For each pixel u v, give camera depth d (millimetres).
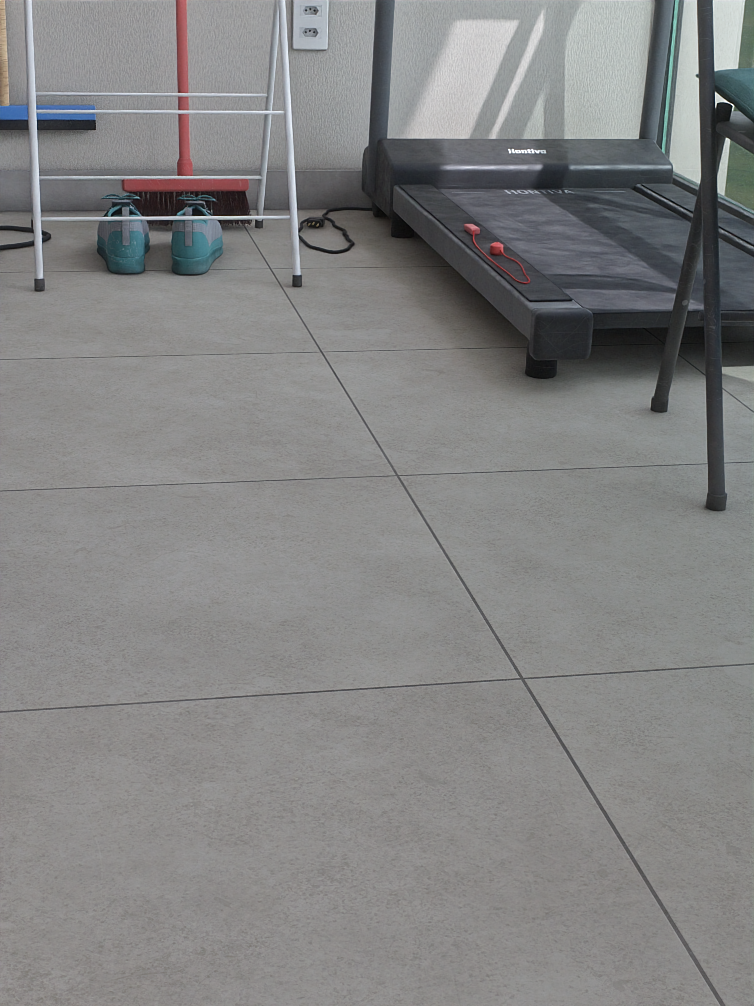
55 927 1290
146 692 1654
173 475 2229
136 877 1356
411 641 1782
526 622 1836
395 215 3592
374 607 1859
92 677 1680
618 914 1331
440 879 1368
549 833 1438
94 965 1248
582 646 1784
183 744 1561
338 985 1236
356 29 3813
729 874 1389
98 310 3008
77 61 3717
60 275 3243
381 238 3654
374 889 1352
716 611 1879
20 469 2231
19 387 2567
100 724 1591
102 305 3042
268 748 1559
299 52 3806
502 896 1349
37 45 3689
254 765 1529
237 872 1368
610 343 2916
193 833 1420
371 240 3632
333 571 1949
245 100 3820
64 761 1524
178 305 3060
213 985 1231
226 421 2448
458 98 3915
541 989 1239
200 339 2853
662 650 1781
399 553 2005
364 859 1392
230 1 3737
